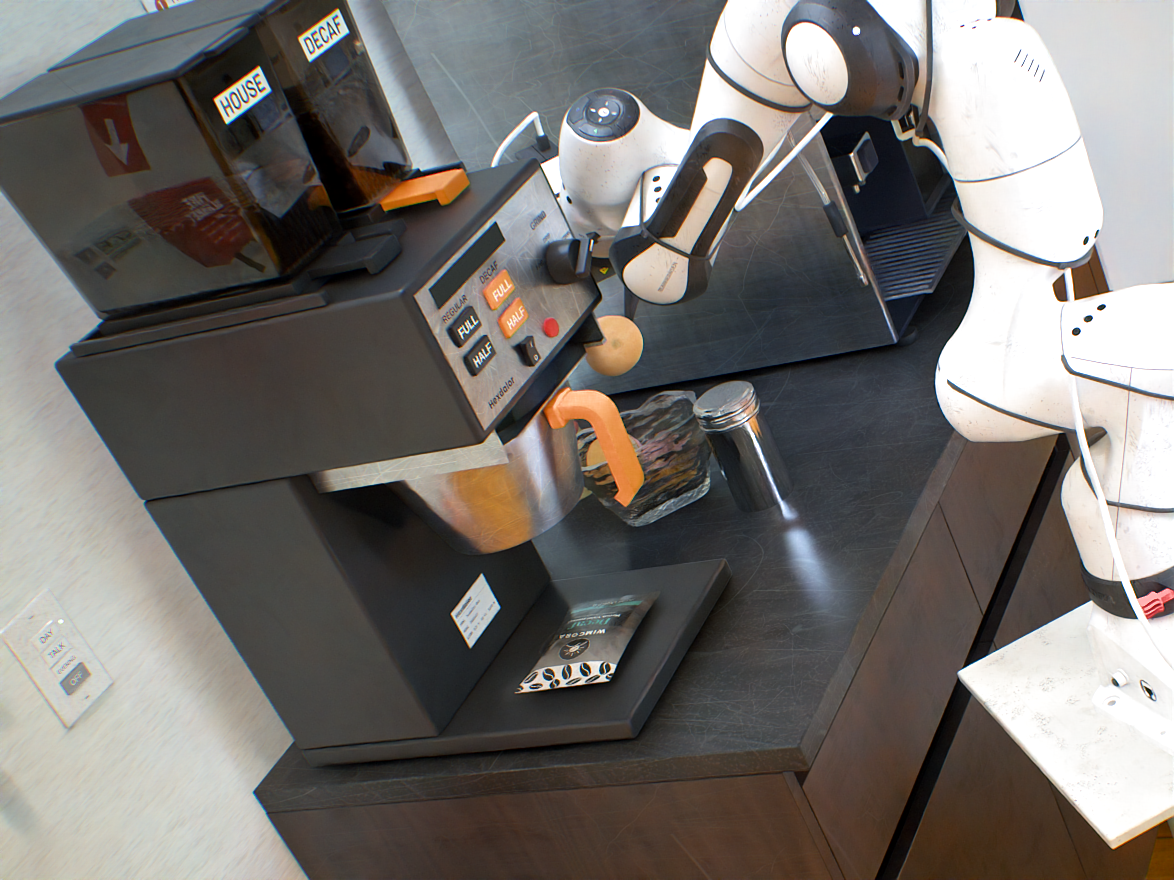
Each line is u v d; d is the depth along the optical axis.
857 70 1.547
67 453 1.909
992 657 1.972
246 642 1.960
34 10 1.944
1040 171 1.566
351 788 2.013
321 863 2.104
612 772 1.878
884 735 2.008
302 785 2.041
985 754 2.237
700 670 1.952
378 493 1.917
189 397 1.784
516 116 2.387
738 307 2.451
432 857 2.040
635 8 2.253
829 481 2.195
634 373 2.563
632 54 2.289
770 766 1.806
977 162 1.571
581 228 1.985
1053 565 2.507
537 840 1.972
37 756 1.838
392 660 1.911
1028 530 2.479
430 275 1.672
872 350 2.450
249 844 2.058
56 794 1.852
